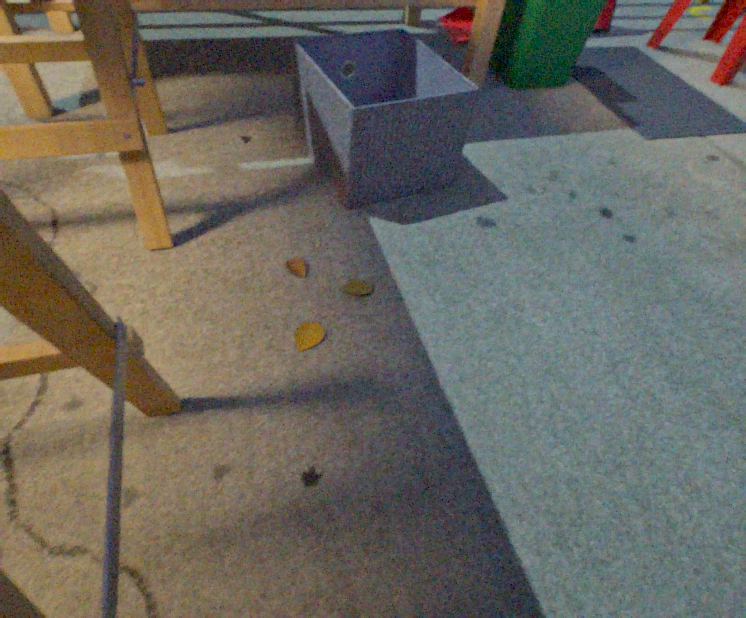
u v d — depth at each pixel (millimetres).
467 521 573
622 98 1370
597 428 670
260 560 528
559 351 754
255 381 675
